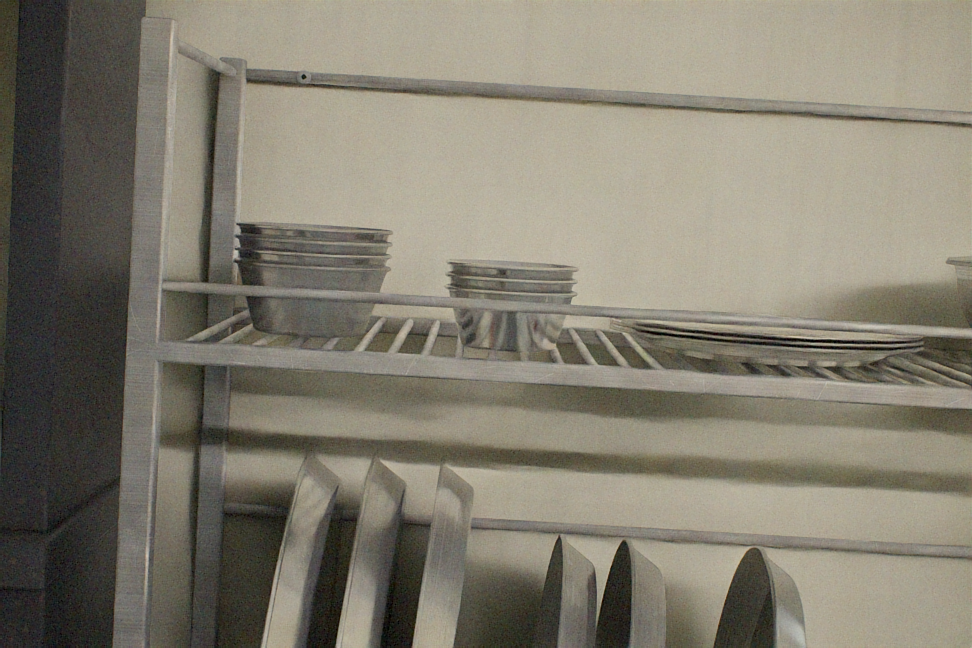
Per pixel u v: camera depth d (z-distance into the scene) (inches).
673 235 50.26
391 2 49.80
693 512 50.82
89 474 45.66
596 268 50.33
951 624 51.05
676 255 50.30
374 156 50.10
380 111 50.01
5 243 50.26
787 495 50.79
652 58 49.91
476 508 50.81
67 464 43.08
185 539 50.86
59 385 41.75
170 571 50.93
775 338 40.36
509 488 50.77
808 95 49.99
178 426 50.63
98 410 46.29
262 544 50.87
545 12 49.82
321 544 41.50
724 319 38.30
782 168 50.13
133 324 38.25
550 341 40.96
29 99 40.69
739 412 50.62
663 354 50.50
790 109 49.41
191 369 50.52
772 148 50.09
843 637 51.08
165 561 50.91
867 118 50.04
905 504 50.81
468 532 42.12
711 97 49.40
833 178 50.15
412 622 51.04
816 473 50.74
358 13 49.82
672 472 50.74
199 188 50.16
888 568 50.94
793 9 49.82
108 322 46.88
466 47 49.89
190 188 50.16
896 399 38.38
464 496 43.33
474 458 50.71
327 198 50.18
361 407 50.60
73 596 44.63
